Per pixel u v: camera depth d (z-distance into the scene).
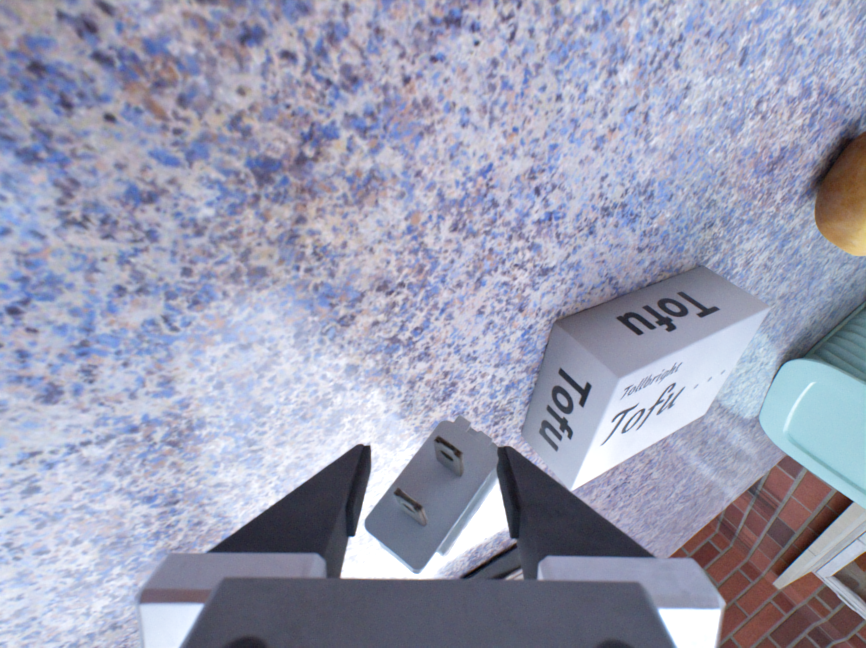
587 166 0.213
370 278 0.186
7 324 0.132
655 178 0.243
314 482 0.130
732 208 0.300
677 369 0.274
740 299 0.298
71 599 0.201
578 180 0.215
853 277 0.519
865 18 0.258
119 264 0.137
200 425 0.184
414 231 0.184
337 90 0.141
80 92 0.112
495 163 0.186
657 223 0.267
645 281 0.296
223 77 0.125
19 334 0.135
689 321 0.278
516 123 0.180
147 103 0.120
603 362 0.248
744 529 2.106
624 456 0.314
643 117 0.213
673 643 0.069
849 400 0.526
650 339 0.264
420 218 0.182
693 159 0.250
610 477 0.482
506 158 0.187
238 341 0.172
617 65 0.189
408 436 0.260
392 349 0.215
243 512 0.225
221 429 0.190
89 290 0.137
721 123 0.245
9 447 0.151
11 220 0.119
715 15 0.201
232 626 0.069
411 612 0.072
